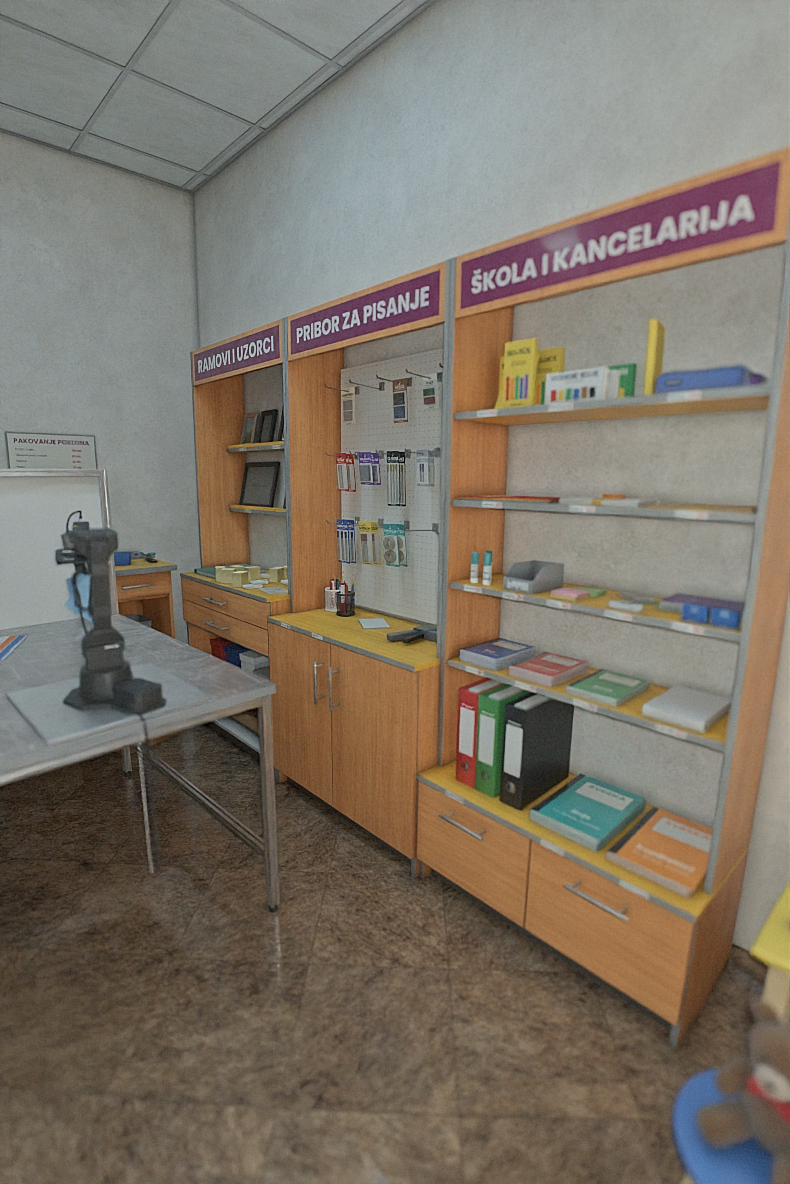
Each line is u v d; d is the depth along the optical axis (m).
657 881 1.387
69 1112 1.208
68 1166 1.104
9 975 1.555
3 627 2.242
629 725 1.756
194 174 3.114
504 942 1.711
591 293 1.667
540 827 1.620
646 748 1.725
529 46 1.707
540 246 1.454
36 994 1.499
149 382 3.329
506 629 2.053
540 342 1.809
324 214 2.497
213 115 2.588
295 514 2.457
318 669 2.227
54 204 2.865
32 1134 1.159
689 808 1.650
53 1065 1.310
